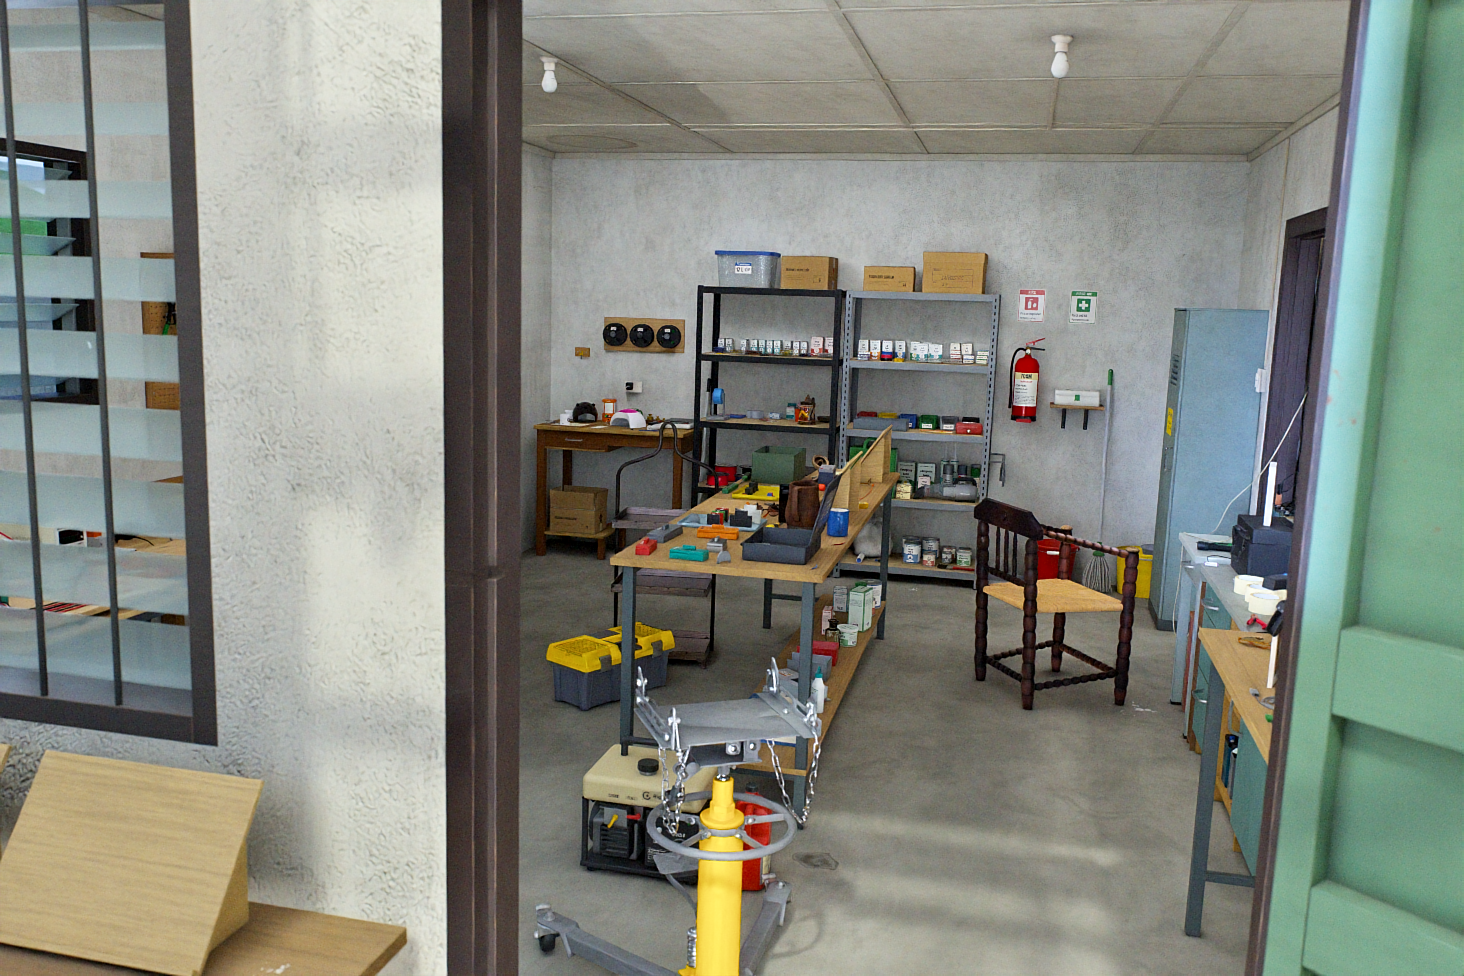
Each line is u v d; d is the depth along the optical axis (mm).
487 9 1442
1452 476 1147
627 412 7628
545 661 5520
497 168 1471
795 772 3820
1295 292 5801
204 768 1651
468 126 1424
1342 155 1255
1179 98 5128
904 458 7613
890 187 7388
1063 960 3124
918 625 6347
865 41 4243
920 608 6705
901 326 7496
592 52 4589
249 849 1653
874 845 3752
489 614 1560
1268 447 5944
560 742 4529
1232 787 3965
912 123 6113
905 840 3794
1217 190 6951
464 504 1498
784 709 2711
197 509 1592
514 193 1553
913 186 7354
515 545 1634
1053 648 5592
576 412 7829
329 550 1553
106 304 4132
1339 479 1200
